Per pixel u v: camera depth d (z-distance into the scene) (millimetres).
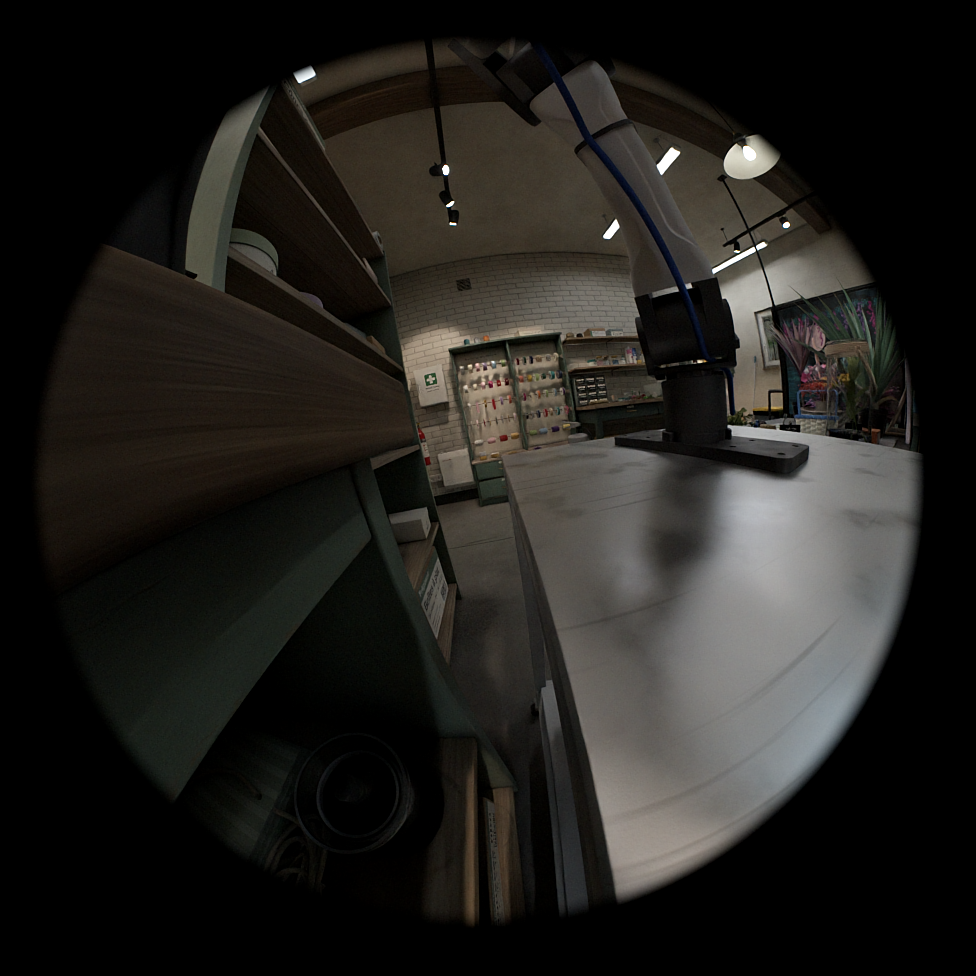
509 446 2679
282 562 51
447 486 2724
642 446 213
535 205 1329
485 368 2322
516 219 1524
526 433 2519
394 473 995
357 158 614
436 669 134
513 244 1931
